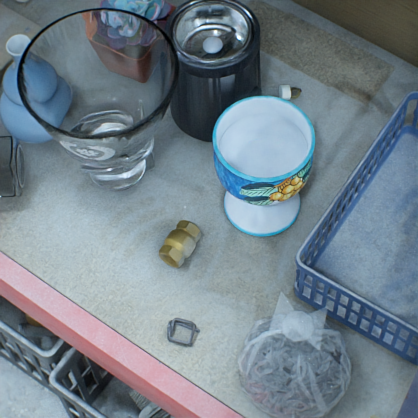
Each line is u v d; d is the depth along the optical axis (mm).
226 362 1077
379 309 1009
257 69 1145
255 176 1110
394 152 1194
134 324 1101
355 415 1042
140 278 1128
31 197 1184
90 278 1130
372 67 1261
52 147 1217
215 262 1135
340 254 1130
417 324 1086
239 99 1150
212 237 1151
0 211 1176
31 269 1138
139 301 1115
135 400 1433
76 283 1128
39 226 1164
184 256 1121
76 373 1373
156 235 1154
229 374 1070
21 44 1113
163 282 1125
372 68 1260
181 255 1113
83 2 1328
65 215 1170
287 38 1287
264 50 1278
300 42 1283
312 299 1088
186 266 1134
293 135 1105
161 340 1091
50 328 1164
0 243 1155
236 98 1145
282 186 1044
